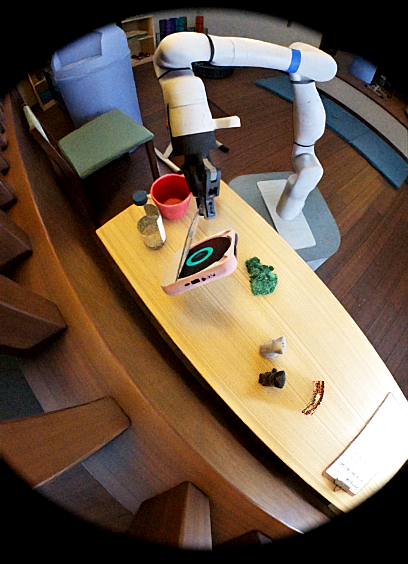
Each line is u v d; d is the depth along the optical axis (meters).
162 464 0.172
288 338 0.592
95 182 1.433
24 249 0.220
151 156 1.095
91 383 0.195
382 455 0.453
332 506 0.717
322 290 0.633
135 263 0.651
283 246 0.672
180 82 0.294
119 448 0.175
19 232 0.214
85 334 0.209
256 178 1.073
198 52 0.260
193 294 0.626
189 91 0.304
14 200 0.254
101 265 0.747
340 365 0.567
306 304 0.620
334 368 0.565
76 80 0.816
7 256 0.205
